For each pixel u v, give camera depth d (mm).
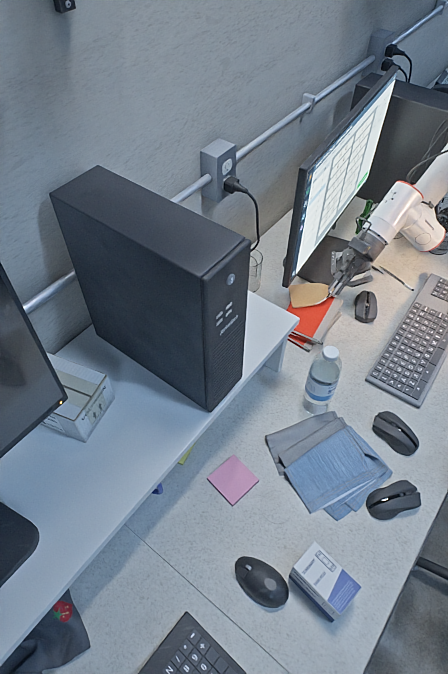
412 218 1146
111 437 811
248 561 840
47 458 787
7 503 741
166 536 890
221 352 728
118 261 682
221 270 591
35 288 808
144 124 826
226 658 758
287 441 997
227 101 986
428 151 1198
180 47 808
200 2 796
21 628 636
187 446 803
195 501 932
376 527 901
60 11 601
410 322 1198
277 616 809
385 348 1150
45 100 655
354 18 1255
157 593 831
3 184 665
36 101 645
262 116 1123
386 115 1334
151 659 757
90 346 936
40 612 648
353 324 1220
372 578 846
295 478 943
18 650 777
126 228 634
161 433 816
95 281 779
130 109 784
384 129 1363
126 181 703
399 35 1504
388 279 1325
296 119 1268
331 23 1172
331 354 905
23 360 602
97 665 767
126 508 735
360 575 849
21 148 660
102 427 823
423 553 1565
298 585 828
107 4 661
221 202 1164
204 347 686
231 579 845
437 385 1103
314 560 795
